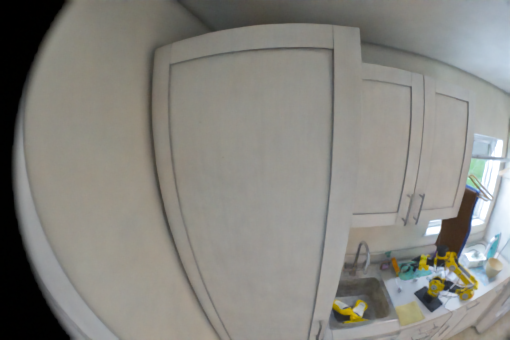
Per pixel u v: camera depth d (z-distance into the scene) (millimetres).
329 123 440
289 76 416
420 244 1214
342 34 373
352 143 441
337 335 696
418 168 747
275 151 464
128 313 268
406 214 764
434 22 475
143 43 349
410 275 1040
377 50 899
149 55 390
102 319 172
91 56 193
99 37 193
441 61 853
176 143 473
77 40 134
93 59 202
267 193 493
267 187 489
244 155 471
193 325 566
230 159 475
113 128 314
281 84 422
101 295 206
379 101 692
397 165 755
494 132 933
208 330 677
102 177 286
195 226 539
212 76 423
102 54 223
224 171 485
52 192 139
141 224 417
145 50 367
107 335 153
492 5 175
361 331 698
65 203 172
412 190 771
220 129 457
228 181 491
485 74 733
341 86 408
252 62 411
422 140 711
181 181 501
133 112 380
